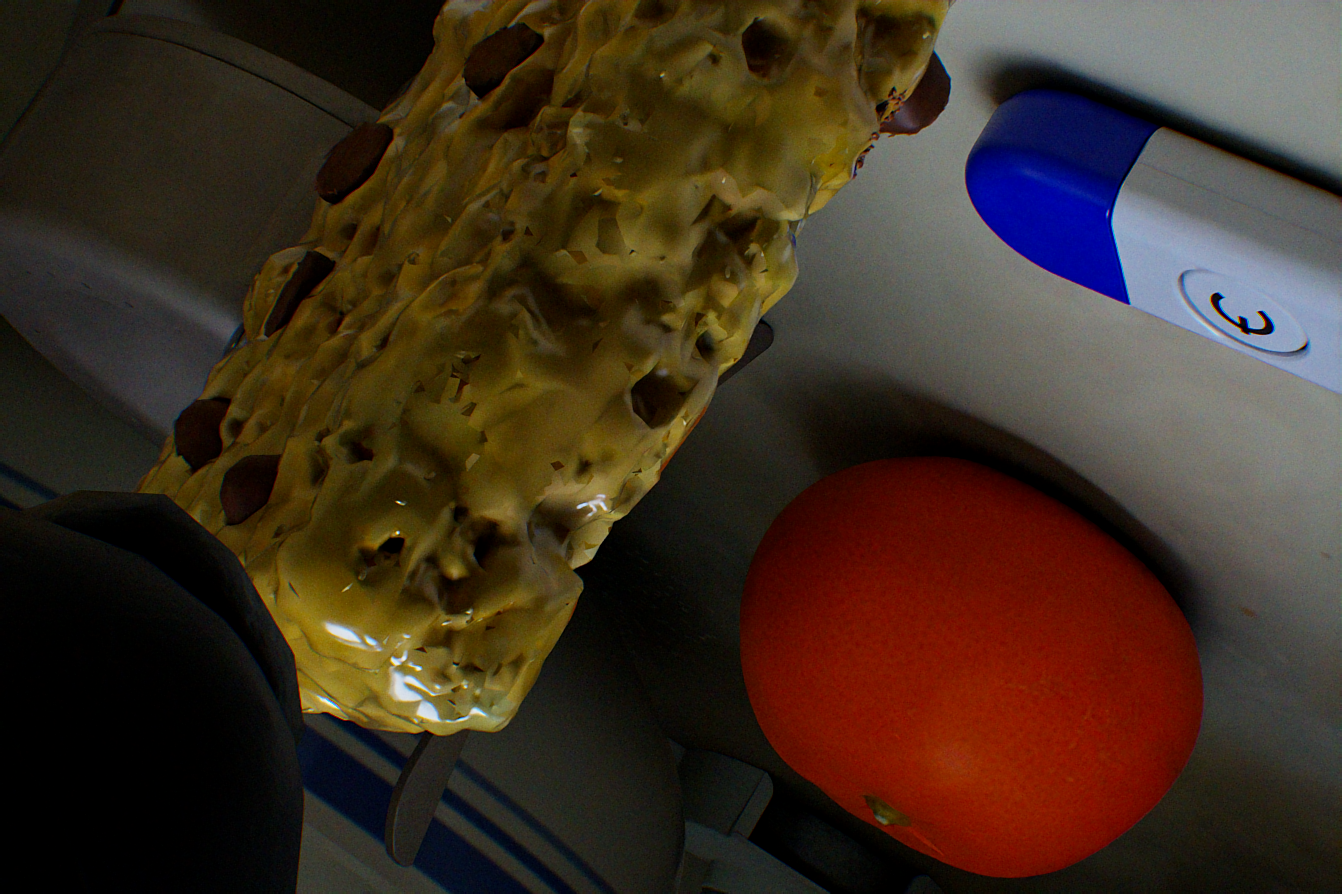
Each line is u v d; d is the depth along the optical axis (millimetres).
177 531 79
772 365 368
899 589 338
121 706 71
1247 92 252
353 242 194
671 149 175
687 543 451
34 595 72
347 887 526
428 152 189
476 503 171
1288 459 310
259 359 193
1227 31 245
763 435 391
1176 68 255
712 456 410
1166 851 453
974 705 335
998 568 337
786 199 179
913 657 336
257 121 293
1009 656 334
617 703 429
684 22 177
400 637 169
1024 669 335
